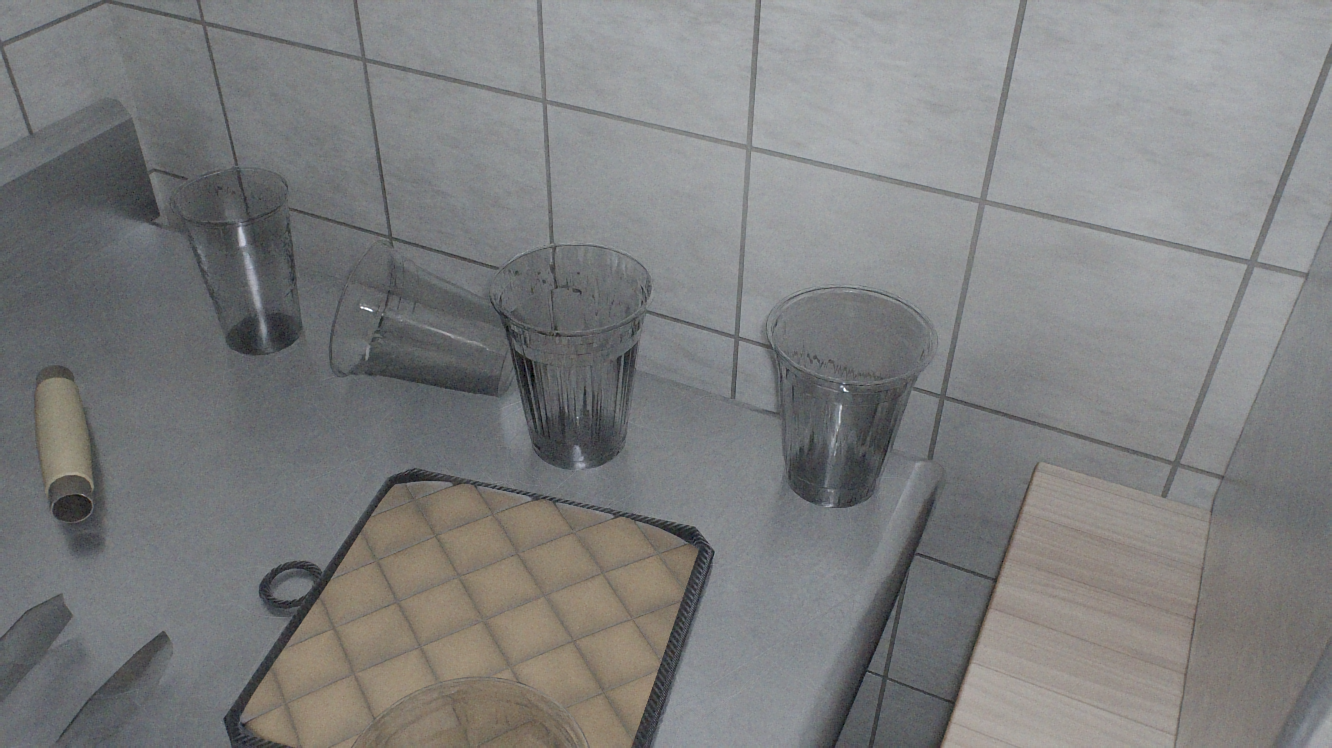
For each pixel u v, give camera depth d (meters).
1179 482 0.750
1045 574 0.682
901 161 0.710
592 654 0.619
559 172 0.830
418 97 0.849
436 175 0.884
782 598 0.666
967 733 0.597
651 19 0.730
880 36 0.672
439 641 0.624
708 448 0.765
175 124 0.981
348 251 0.975
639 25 0.737
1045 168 0.673
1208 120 0.619
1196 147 0.630
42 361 0.828
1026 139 0.668
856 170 0.727
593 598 0.649
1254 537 0.506
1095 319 0.712
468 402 0.799
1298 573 0.399
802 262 0.782
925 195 0.715
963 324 0.754
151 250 0.944
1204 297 0.674
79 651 0.630
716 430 0.779
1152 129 0.634
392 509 0.704
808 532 0.707
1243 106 0.608
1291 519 0.439
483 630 0.630
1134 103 0.631
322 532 0.701
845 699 0.625
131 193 0.956
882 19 0.666
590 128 0.797
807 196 0.752
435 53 0.820
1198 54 0.603
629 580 0.661
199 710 0.602
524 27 0.775
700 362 0.872
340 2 0.831
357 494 0.727
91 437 0.766
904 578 0.704
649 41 0.740
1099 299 0.703
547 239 0.871
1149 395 0.724
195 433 0.770
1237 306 0.668
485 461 0.752
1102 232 0.679
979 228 0.712
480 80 0.816
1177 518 0.720
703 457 0.758
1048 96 0.649
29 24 0.880
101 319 0.869
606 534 0.687
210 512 0.713
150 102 0.980
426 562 0.668
